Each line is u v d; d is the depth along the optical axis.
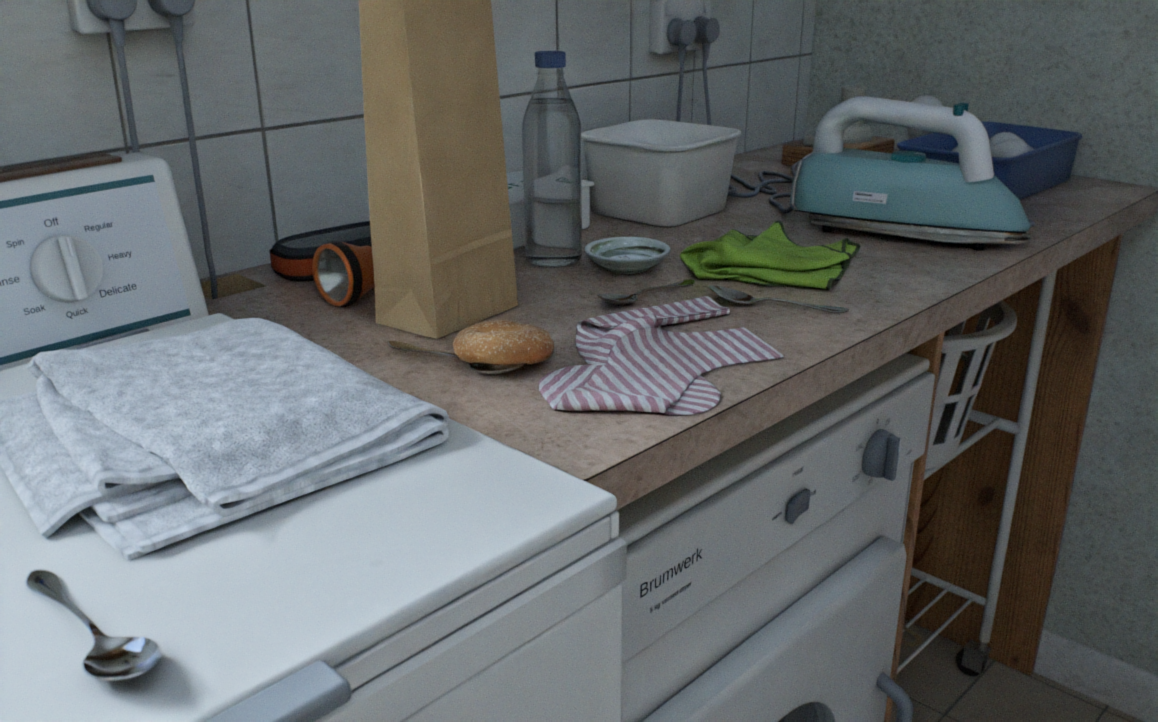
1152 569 1.685
